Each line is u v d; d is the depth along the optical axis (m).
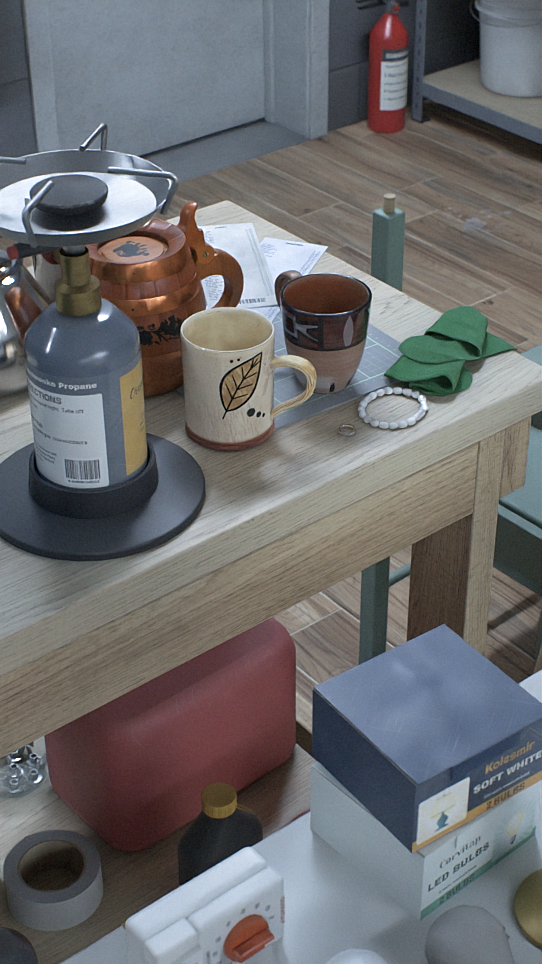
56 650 1.294
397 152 4.230
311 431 1.492
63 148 4.025
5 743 1.305
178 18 4.073
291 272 1.550
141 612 1.340
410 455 1.481
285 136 4.312
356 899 1.176
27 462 1.430
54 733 1.916
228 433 1.451
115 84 4.039
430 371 1.547
